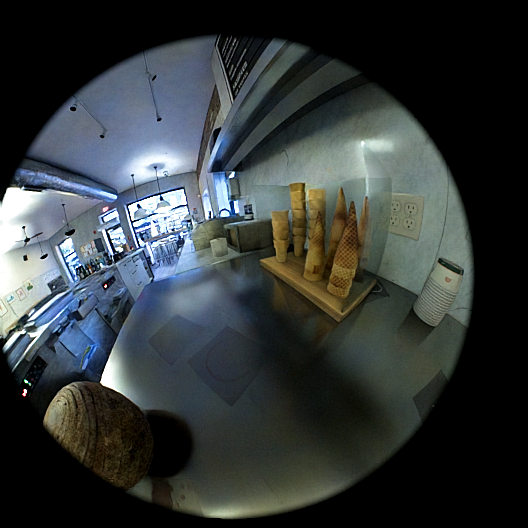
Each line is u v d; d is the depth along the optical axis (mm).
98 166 1240
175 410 91
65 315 439
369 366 82
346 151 177
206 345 183
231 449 52
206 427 75
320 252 223
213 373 138
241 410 91
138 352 170
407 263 137
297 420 68
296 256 403
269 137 388
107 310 986
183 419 81
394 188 111
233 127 308
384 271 212
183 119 1145
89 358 482
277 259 383
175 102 698
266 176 587
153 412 83
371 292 191
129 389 105
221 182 2133
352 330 140
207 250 765
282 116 203
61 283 2735
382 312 137
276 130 325
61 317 394
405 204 99
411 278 129
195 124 1373
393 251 173
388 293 165
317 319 184
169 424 73
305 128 235
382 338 101
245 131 336
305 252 426
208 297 307
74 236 2756
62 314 411
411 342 61
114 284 1270
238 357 157
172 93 509
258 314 229
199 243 797
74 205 1819
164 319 250
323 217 266
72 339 435
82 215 2658
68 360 318
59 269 2687
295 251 403
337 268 181
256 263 451
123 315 1274
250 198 849
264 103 171
